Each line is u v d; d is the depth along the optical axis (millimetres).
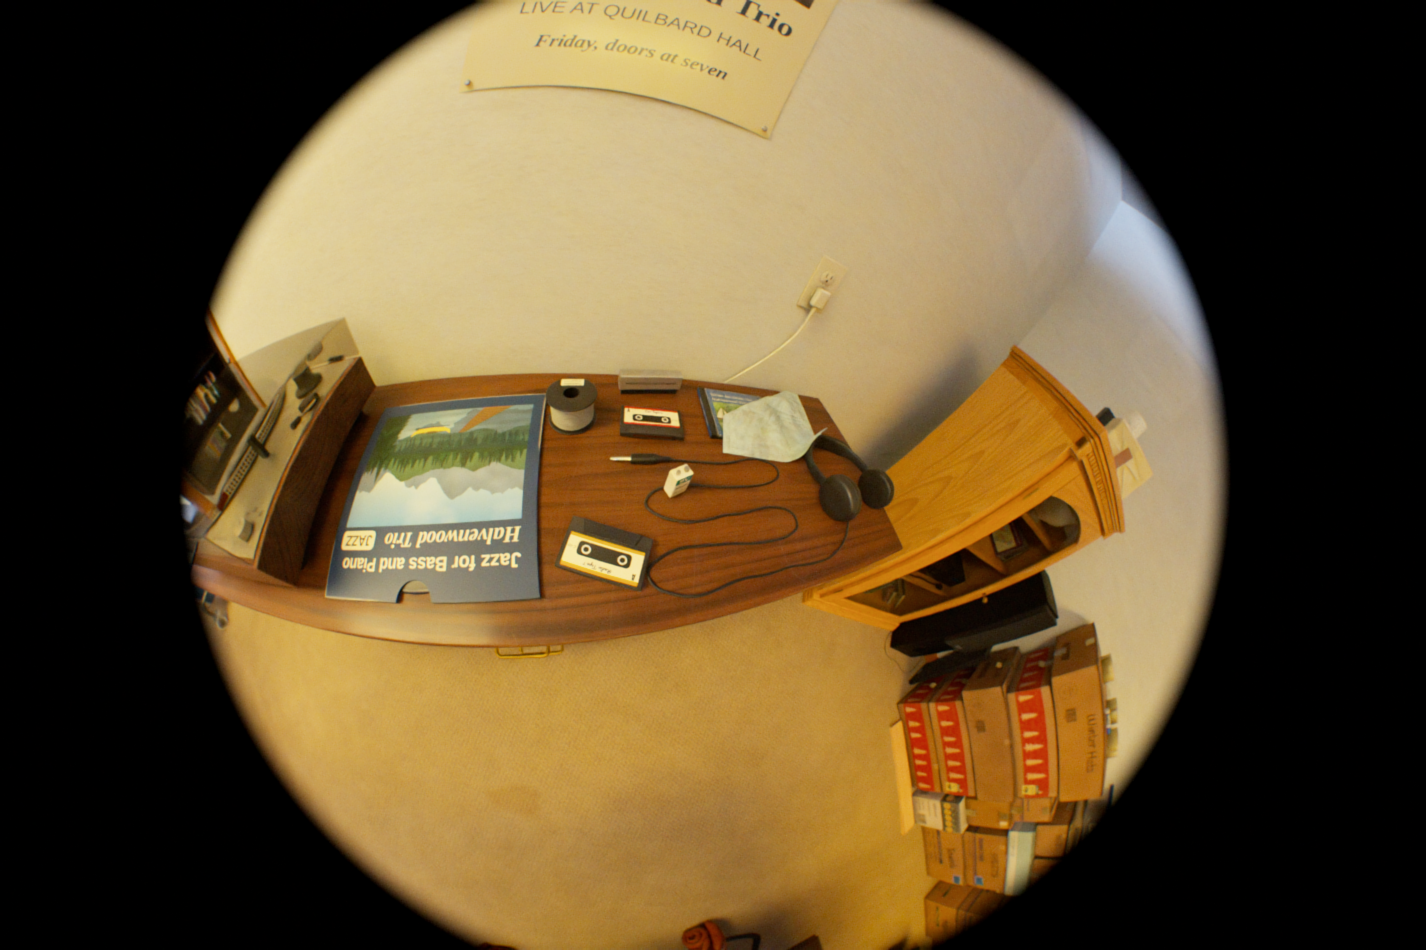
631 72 94
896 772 647
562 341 416
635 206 264
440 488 247
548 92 89
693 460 408
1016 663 536
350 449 205
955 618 811
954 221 284
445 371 361
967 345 633
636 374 425
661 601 283
